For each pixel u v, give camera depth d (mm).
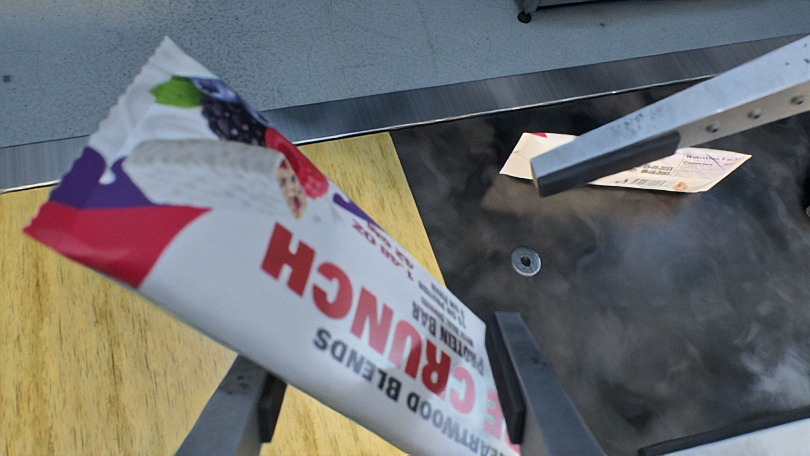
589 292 337
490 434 124
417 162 357
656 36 1717
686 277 354
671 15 1775
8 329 270
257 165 93
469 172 361
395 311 108
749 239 377
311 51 1450
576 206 364
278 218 92
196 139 86
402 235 330
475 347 131
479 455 119
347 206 110
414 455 112
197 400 271
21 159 311
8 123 1211
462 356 124
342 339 95
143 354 276
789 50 120
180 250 76
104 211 73
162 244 75
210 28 1424
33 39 1316
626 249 356
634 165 129
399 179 347
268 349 86
